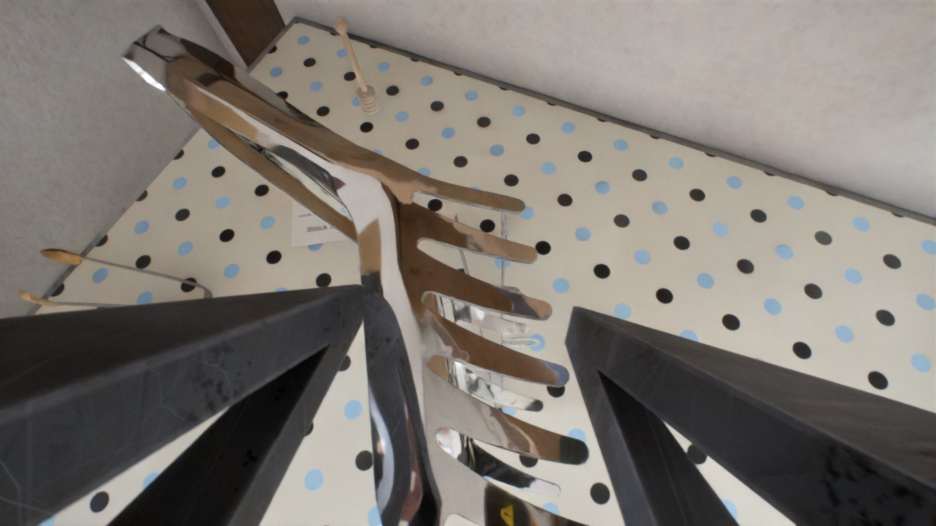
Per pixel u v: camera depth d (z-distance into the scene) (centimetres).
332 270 42.0
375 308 9.5
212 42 69.5
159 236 44.3
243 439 6.5
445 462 7.6
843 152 40.1
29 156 53.6
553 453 7.6
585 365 9.0
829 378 36.0
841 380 35.9
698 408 5.4
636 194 43.9
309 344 7.2
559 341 38.2
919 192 40.2
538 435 7.7
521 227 43.0
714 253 41.0
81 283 42.6
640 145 46.3
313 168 11.8
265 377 5.9
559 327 38.7
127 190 66.2
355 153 11.6
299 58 53.8
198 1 64.2
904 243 40.5
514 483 15.0
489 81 51.1
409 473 7.6
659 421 7.6
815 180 44.0
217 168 47.5
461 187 10.5
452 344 8.6
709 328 38.1
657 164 45.2
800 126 39.8
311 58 53.7
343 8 52.4
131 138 63.8
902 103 34.5
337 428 36.1
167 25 62.4
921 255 40.0
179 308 5.5
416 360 8.5
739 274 40.0
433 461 7.6
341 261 42.3
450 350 8.5
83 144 58.5
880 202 42.5
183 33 64.9
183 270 42.7
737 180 44.0
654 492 6.5
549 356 37.8
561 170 45.5
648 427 7.5
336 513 33.6
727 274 40.1
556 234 42.5
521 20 43.1
